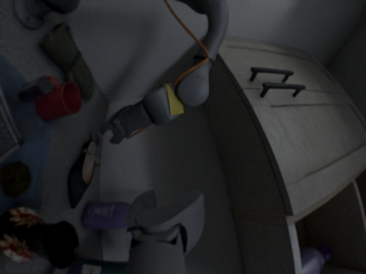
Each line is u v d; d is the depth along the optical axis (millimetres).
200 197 201
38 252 90
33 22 153
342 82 516
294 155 224
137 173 525
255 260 276
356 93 434
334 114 296
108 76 551
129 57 495
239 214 388
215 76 447
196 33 449
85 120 456
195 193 214
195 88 251
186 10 362
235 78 324
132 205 181
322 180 196
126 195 483
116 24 361
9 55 126
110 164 539
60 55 256
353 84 440
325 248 228
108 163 541
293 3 301
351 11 221
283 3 312
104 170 526
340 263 180
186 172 530
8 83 138
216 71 430
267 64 387
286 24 394
